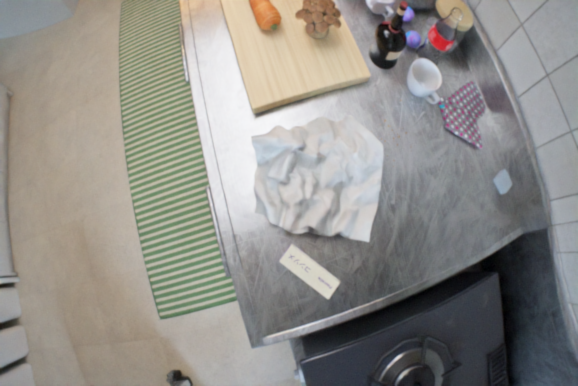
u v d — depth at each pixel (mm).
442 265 521
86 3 1648
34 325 1278
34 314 1290
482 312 547
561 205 414
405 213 536
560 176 406
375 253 524
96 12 1625
